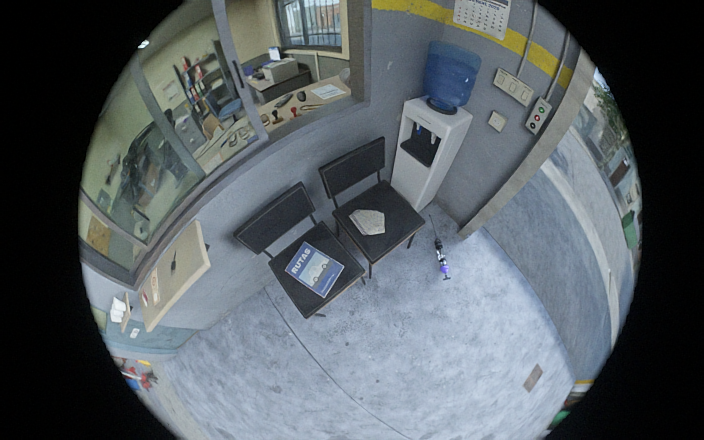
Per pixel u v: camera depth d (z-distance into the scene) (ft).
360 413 2.887
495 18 0.778
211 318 3.482
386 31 1.464
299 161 2.512
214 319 3.631
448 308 4.156
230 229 2.388
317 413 2.844
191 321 2.820
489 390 2.758
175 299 1.308
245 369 3.297
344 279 3.072
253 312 4.124
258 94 5.903
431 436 2.217
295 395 3.093
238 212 2.311
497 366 3.127
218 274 2.774
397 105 2.900
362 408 2.972
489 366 3.190
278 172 2.381
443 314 4.096
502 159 2.788
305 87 3.300
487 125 2.621
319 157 2.731
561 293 3.725
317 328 4.028
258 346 3.692
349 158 2.861
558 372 1.967
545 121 1.494
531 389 2.177
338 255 3.261
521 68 1.205
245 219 2.508
